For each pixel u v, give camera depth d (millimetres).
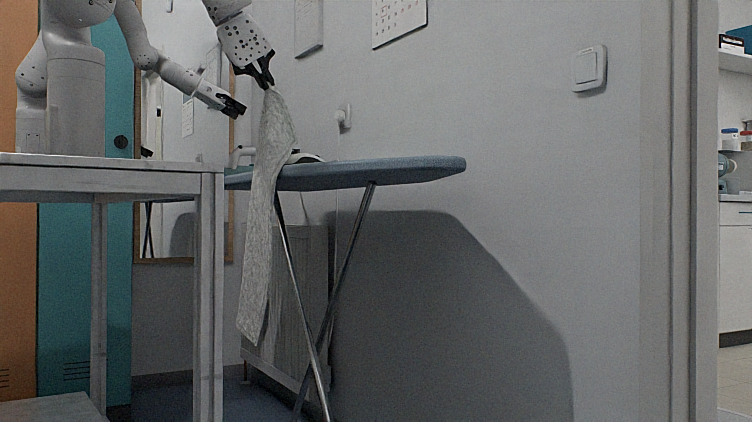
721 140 4568
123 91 2234
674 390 1066
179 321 2860
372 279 1974
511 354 1414
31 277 2095
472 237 1539
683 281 1078
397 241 1845
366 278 2009
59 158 952
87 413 1630
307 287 2171
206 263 1074
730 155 4197
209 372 1085
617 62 1168
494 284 1467
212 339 1087
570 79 1267
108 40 2210
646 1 1098
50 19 1084
